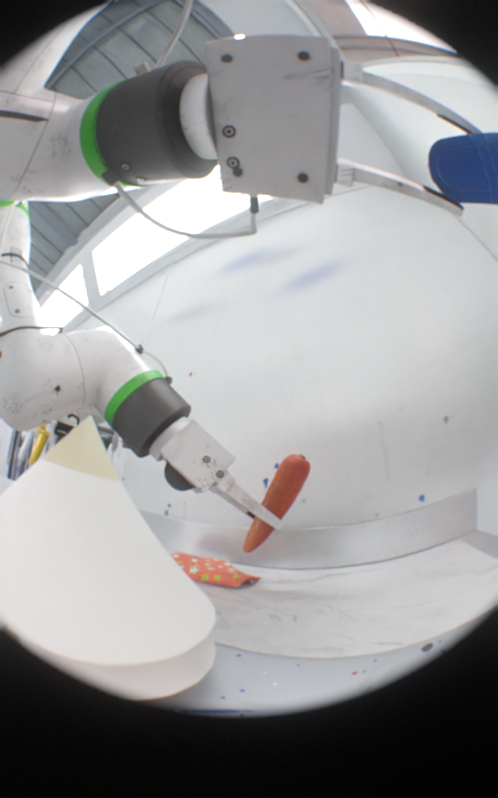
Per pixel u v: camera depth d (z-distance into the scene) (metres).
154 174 0.120
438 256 0.453
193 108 0.080
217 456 0.238
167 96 0.072
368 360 0.446
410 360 0.395
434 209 0.523
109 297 1.358
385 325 0.460
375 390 0.409
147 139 0.089
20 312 0.194
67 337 0.242
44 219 1.168
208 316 0.769
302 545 0.295
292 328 0.584
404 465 0.310
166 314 0.909
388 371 0.412
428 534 0.197
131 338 0.961
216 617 0.124
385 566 0.189
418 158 0.484
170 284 1.030
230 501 0.278
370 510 0.299
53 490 0.064
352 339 0.488
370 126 0.641
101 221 1.257
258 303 0.687
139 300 1.119
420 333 0.406
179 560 0.264
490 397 0.257
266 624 0.109
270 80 0.062
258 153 0.103
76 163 0.103
